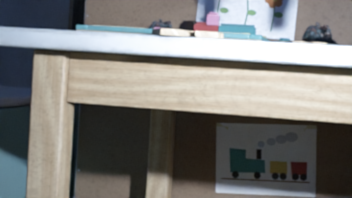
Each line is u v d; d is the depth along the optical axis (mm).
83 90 1031
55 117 1028
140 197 1757
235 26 1560
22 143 1672
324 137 1667
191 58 1001
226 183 1714
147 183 1650
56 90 1026
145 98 1013
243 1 1698
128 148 1761
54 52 1026
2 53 3862
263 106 981
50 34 984
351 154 1656
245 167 1704
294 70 972
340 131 1660
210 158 1721
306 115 970
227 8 1706
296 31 1675
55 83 1027
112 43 967
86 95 1030
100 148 1775
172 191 1741
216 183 1719
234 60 970
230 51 936
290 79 973
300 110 971
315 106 967
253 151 1700
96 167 1778
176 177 1738
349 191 1658
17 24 3842
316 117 967
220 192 1717
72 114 1062
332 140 1664
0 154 1571
